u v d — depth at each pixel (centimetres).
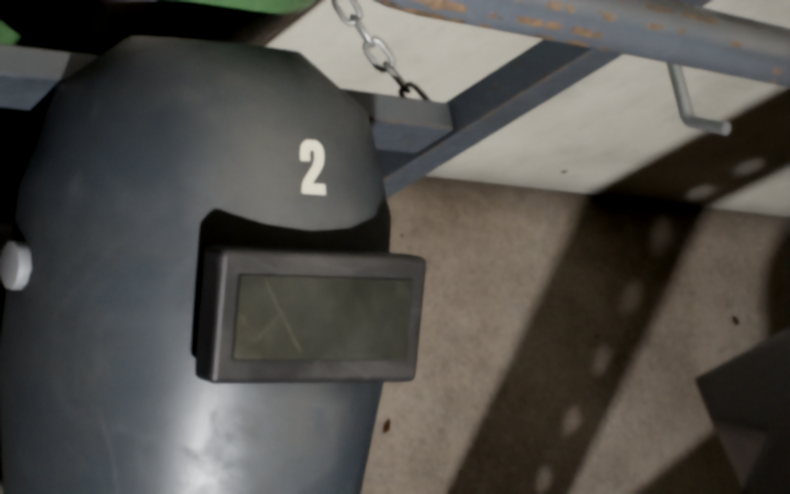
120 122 86.9
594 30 62.3
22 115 106.6
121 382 85.6
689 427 208.0
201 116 86.4
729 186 216.8
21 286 89.3
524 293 198.7
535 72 102.4
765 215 231.5
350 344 86.8
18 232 90.5
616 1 62.7
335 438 89.6
